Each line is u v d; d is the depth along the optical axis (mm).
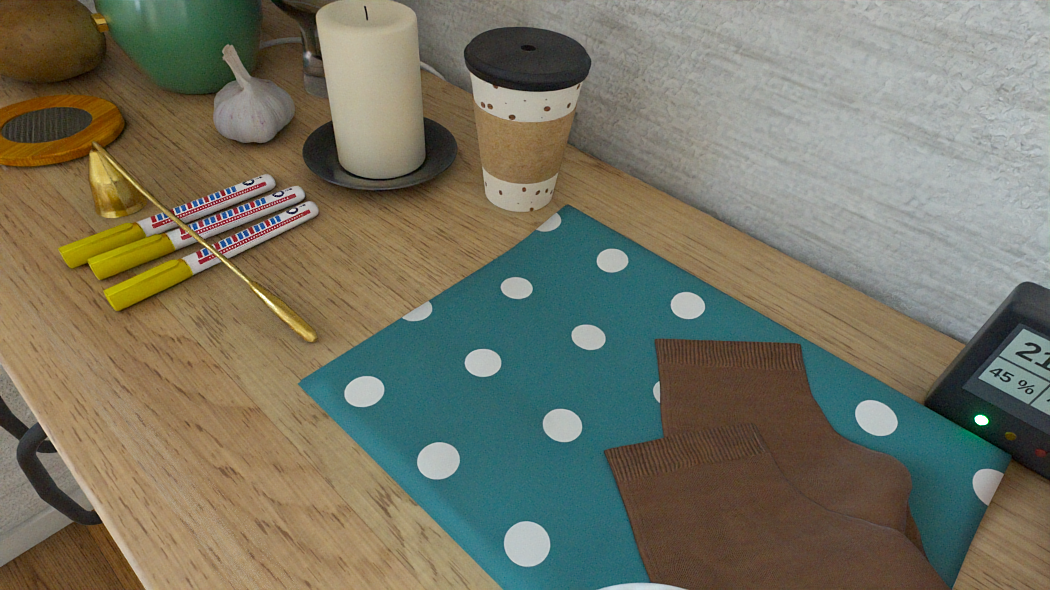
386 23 410
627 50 473
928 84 351
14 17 493
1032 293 294
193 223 404
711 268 427
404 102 435
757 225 470
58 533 1054
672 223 462
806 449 320
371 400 326
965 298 393
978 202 362
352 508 283
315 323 364
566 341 366
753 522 286
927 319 416
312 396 326
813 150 413
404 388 334
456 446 310
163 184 452
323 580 259
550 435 318
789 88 404
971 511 301
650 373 353
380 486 292
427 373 342
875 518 280
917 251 399
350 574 262
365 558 267
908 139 371
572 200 475
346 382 334
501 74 375
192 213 417
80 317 355
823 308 405
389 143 448
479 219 449
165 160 475
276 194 433
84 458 292
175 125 512
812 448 320
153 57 509
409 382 337
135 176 457
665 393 341
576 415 329
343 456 302
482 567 268
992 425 324
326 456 301
